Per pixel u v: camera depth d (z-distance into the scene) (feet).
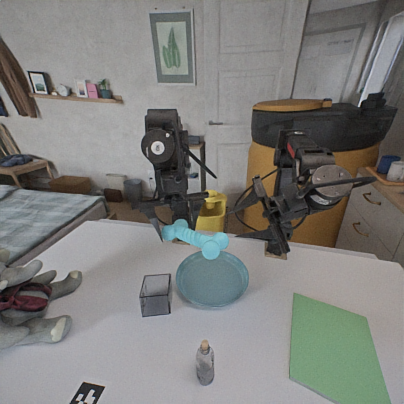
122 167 10.441
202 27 7.582
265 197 1.599
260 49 7.204
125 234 3.403
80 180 11.077
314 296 2.424
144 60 8.335
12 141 11.031
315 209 1.517
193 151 9.299
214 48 7.199
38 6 8.444
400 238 3.914
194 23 7.588
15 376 1.936
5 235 5.214
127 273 2.724
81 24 8.345
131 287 2.545
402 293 2.508
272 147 5.919
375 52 18.583
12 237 5.140
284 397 1.735
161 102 8.806
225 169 8.875
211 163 8.772
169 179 1.353
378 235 4.484
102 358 1.966
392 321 2.243
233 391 1.753
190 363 1.897
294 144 1.958
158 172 1.614
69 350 2.042
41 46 8.952
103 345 2.049
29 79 9.584
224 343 2.015
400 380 1.873
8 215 5.935
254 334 2.079
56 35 8.677
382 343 2.075
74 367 1.934
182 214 2.895
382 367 1.929
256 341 2.030
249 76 7.490
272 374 1.839
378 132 5.305
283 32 7.034
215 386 1.776
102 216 6.706
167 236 1.666
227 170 8.890
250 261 2.850
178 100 8.639
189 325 2.151
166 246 3.131
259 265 2.790
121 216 9.307
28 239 5.053
